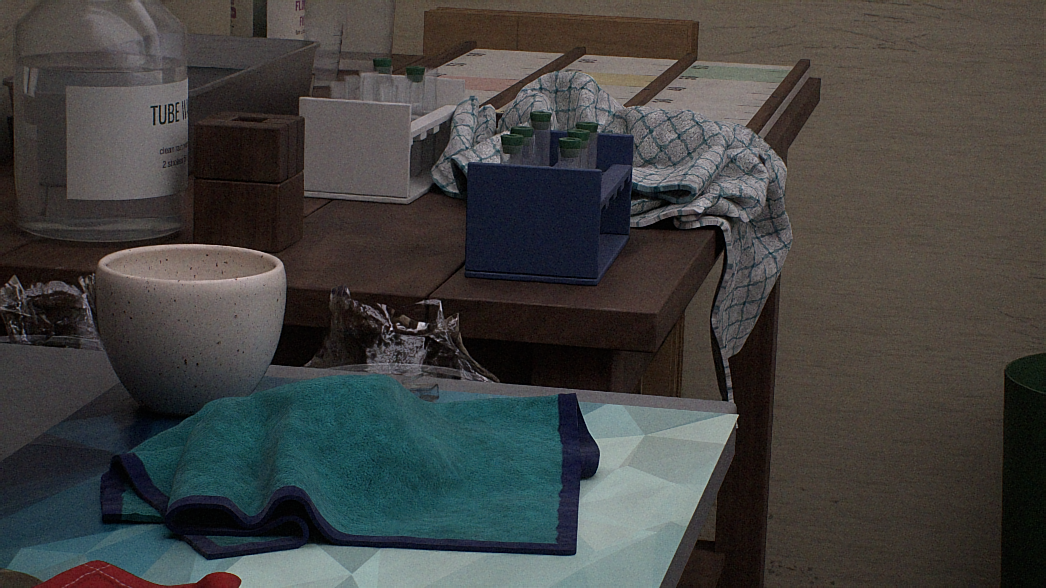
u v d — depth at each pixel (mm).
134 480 1047
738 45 3378
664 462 1138
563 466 1094
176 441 1087
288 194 1798
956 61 3326
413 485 1048
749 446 2911
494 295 1672
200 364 1162
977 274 3378
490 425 1123
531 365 1687
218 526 1008
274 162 1771
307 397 1053
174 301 1150
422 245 1832
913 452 3445
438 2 3446
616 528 1039
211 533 1003
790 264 3425
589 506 1068
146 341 1159
